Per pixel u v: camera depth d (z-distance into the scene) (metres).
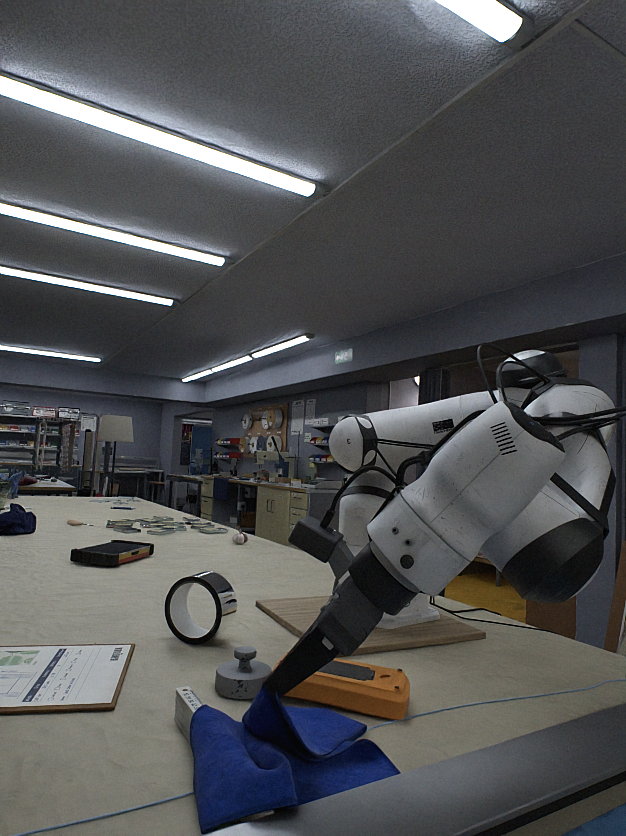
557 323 3.210
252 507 7.516
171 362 6.918
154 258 3.322
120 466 11.586
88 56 1.660
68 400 11.124
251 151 2.126
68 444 5.188
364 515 1.036
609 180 2.208
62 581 1.287
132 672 0.767
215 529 2.274
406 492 0.493
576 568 0.496
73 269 3.592
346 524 1.053
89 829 0.443
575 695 0.763
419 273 3.358
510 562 0.522
